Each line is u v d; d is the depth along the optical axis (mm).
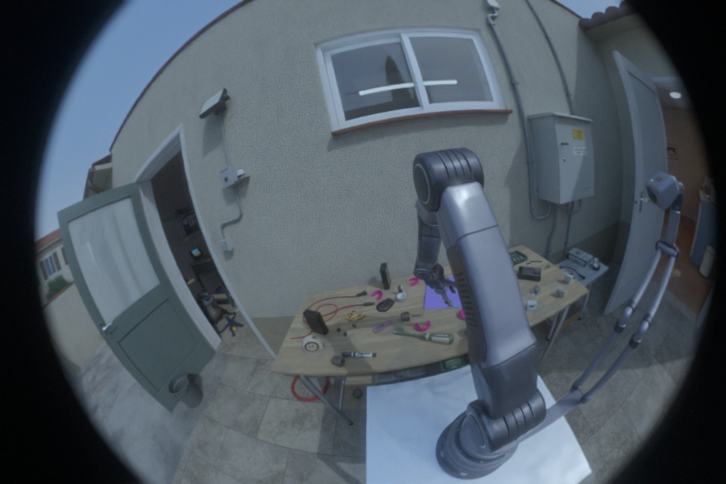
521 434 104
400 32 687
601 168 846
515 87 722
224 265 1088
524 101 762
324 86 796
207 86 691
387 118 802
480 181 215
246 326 1927
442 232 238
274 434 712
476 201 204
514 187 937
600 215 983
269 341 1320
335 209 978
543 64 641
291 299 1163
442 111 785
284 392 1077
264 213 978
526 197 954
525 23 526
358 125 811
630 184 755
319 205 970
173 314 1111
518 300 167
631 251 545
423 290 897
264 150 867
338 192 951
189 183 882
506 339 155
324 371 559
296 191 944
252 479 323
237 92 739
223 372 1208
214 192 926
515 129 827
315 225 1004
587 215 985
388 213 987
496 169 908
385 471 248
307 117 824
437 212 238
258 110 792
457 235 199
